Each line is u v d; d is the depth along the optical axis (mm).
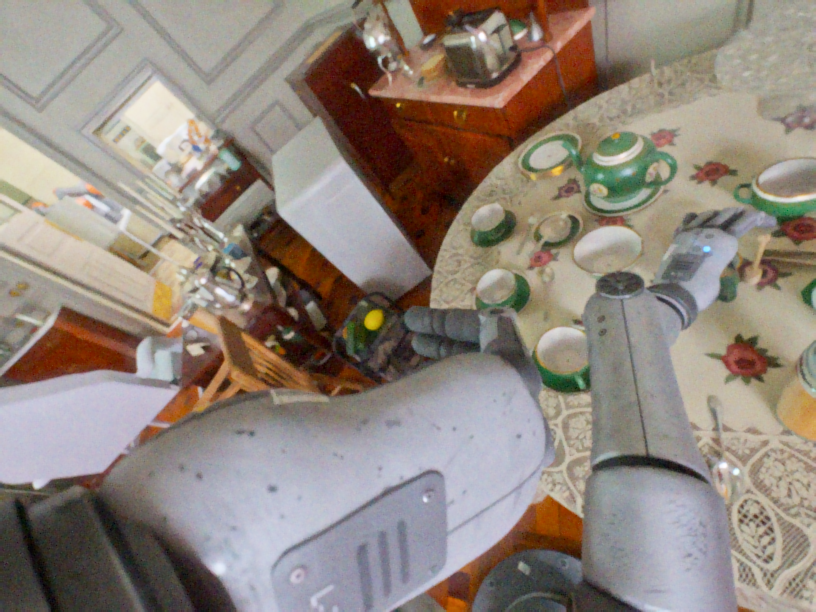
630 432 242
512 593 1060
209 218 2788
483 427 89
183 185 3015
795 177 576
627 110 900
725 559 197
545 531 1135
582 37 1190
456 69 1255
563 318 691
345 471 71
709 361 531
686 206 680
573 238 762
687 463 220
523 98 1196
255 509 62
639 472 218
